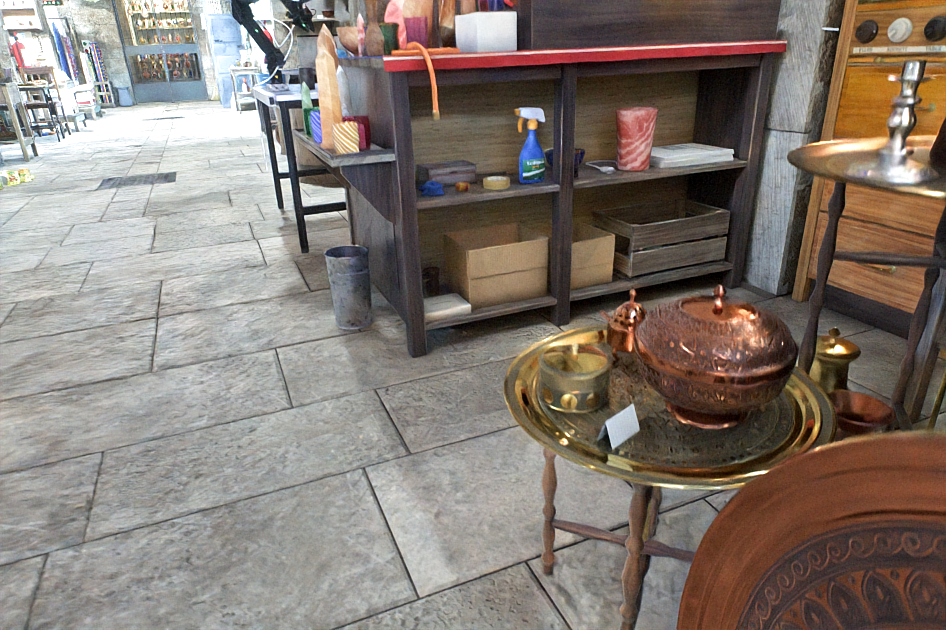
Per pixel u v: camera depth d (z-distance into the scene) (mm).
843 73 1901
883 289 1905
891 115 897
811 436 772
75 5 13062
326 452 1474
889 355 1815
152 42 18119
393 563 1145
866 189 1897
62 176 5322
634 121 1981
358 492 1335
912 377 1454
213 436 1554
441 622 1023
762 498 549
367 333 2094
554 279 2037
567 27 1715
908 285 1832
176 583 1120
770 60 2033
